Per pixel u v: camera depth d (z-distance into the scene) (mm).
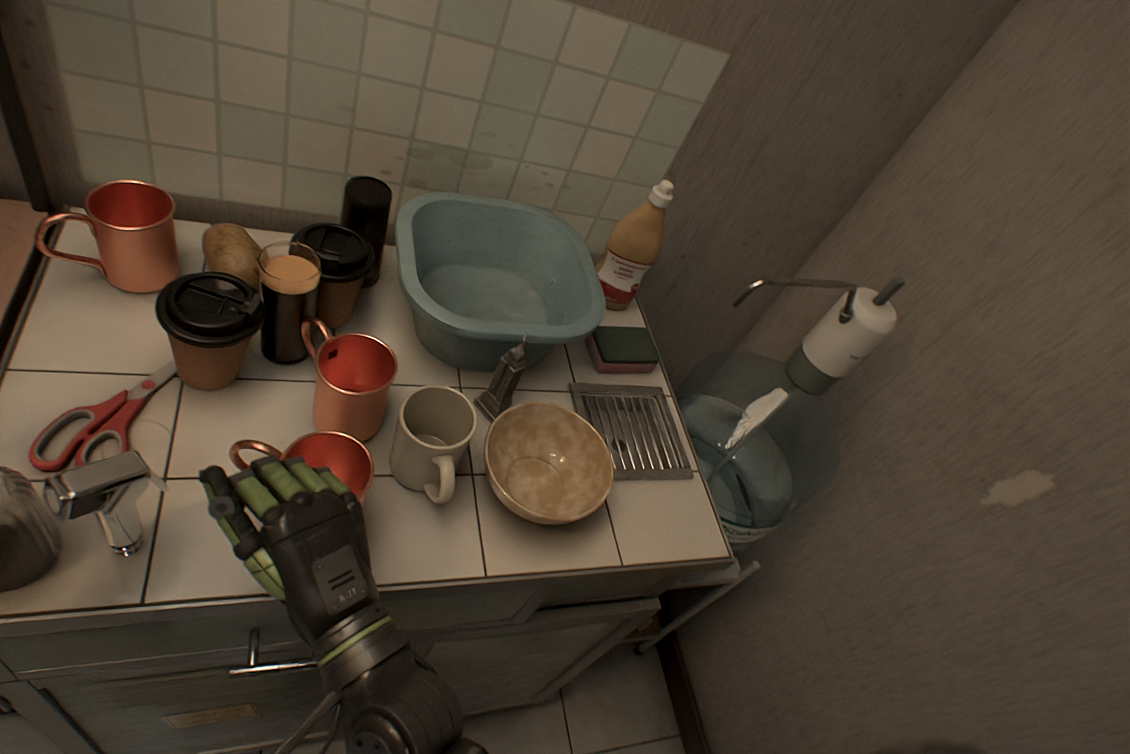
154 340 701
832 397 1113
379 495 681
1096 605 733
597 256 1062
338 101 763
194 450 642
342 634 449
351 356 699
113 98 706
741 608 1303
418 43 729
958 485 893
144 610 542
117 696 727
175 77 703
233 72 712
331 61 725
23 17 629
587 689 1443
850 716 1040
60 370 645
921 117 971
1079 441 757
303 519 460
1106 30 752
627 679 1489
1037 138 818
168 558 573
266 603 585
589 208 977
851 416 1073
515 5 719
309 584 452
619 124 870
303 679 829
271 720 977
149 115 729
